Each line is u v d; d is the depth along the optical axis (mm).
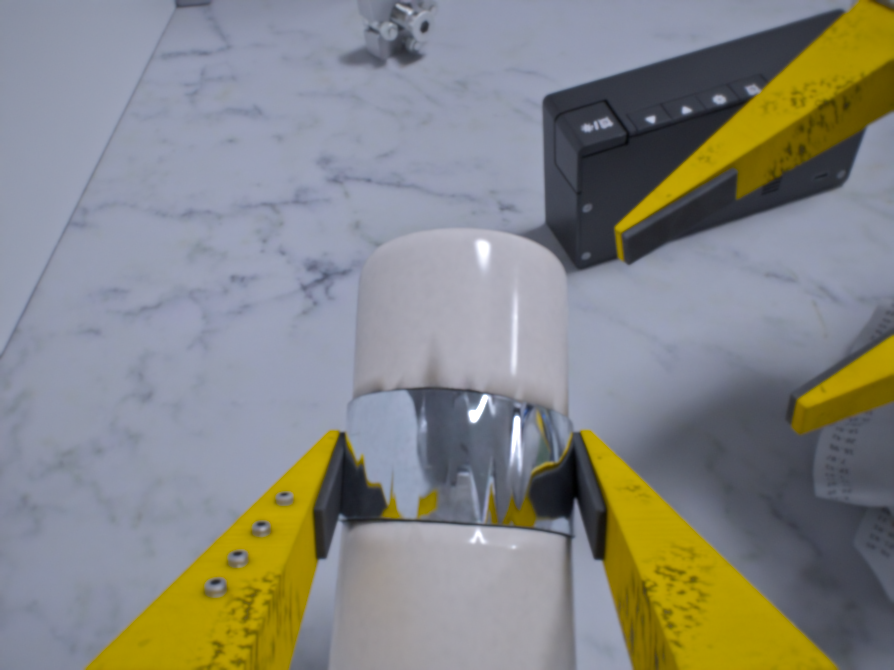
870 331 312
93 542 306
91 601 290
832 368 145
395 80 496
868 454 279
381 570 133
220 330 372
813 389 143
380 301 153
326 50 530
